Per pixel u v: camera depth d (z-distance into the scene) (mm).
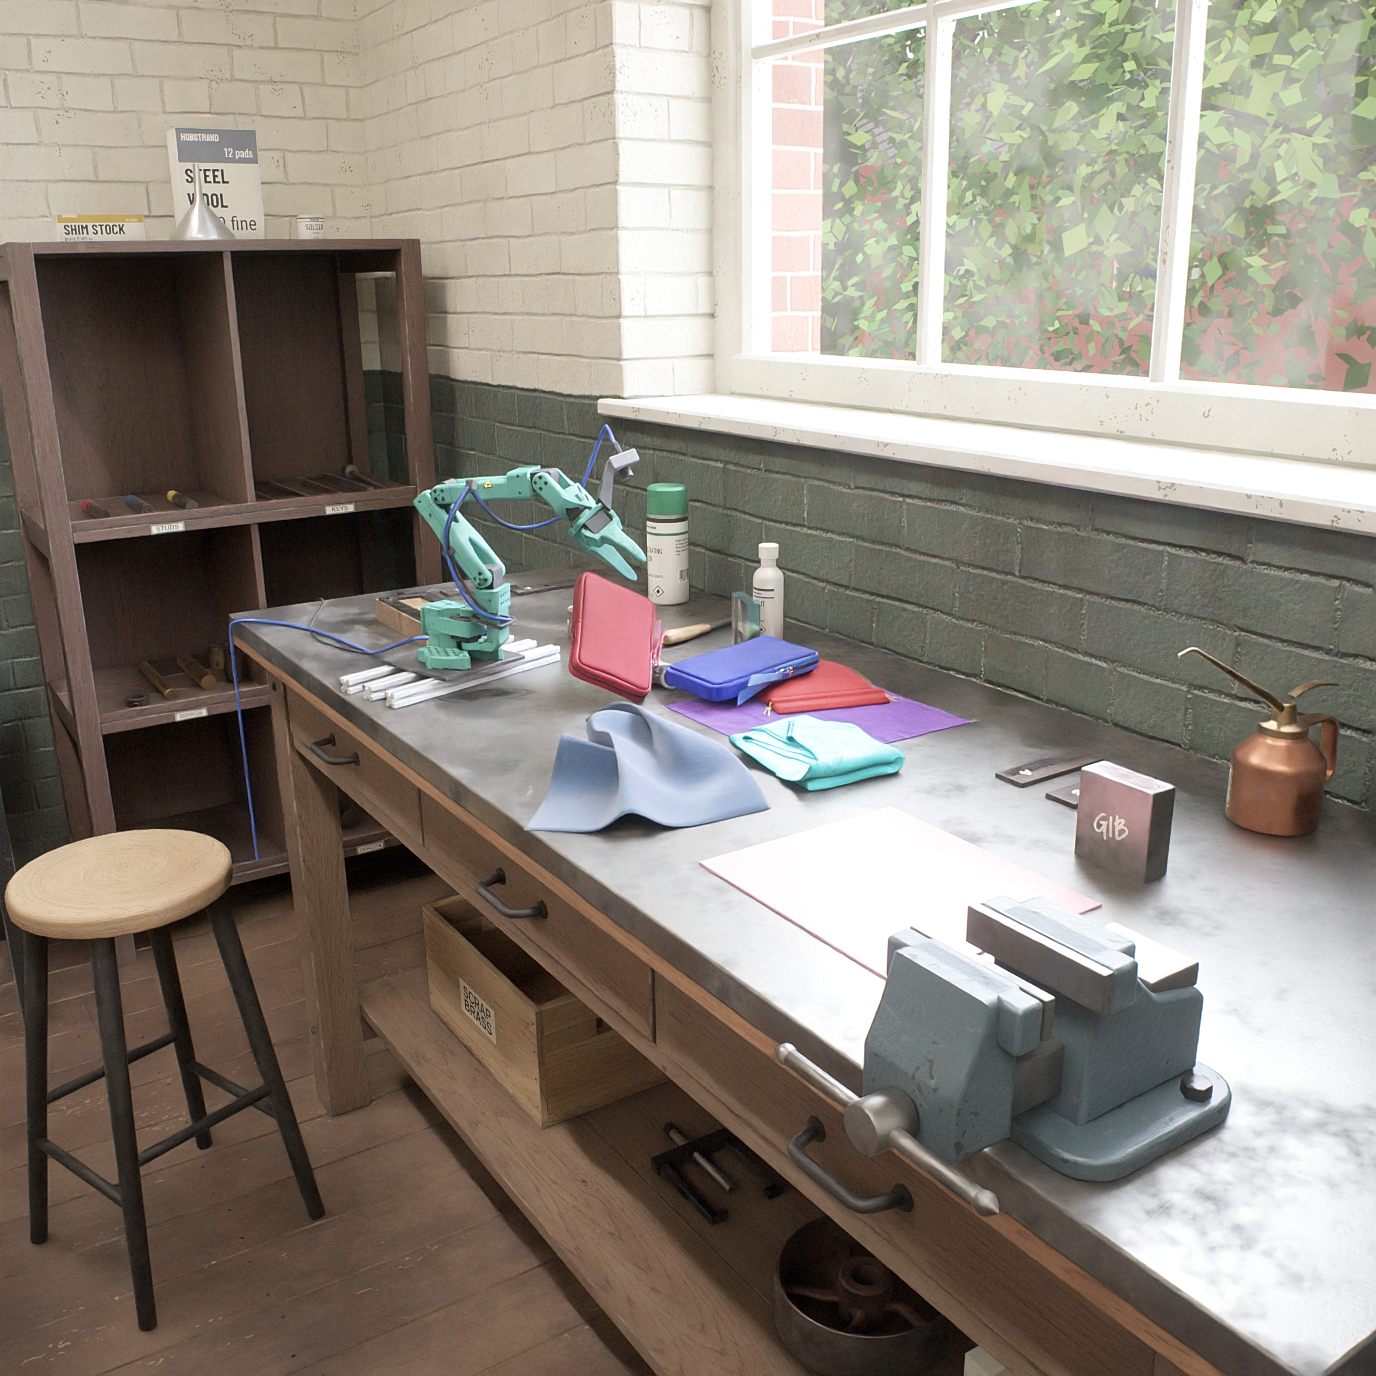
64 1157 1925
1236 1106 841
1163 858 1160
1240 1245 718
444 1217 2088
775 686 1674
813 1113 1038
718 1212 1774
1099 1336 810
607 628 1686
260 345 3140
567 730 1567
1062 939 788
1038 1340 859
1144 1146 780
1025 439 1753
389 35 2963
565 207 2442
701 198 2378
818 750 1437
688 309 2416
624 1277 1678
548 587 2268
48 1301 1908
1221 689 1444
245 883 3267
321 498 2866
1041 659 1658
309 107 3097
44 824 3162
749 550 2144
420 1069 2133
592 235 2379
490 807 1356
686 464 2254
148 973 2840
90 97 2840
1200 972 1005
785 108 2427
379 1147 2260
